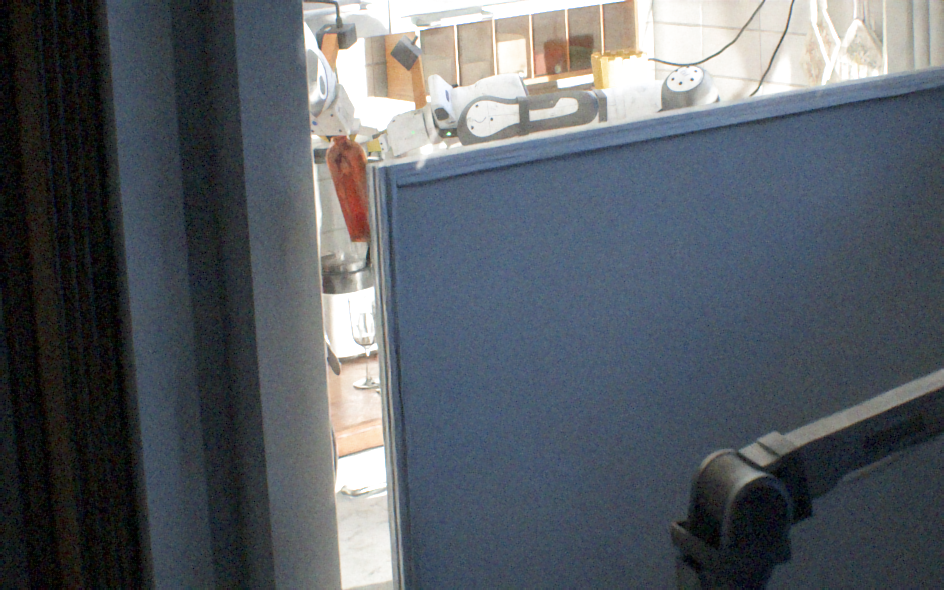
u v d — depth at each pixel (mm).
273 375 2058
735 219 2309
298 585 2105
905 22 2805
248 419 2084
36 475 2060
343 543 3283
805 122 2351
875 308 2451
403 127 3813
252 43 1999
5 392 2434
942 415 1732
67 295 2022
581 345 2208
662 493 2298
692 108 2248
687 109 2243
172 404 2065
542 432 2193
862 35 4120
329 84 3719
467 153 2072
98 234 2021
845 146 2391
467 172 2076
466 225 2106
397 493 2077
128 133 2001
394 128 3815
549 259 2170
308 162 2053
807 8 4317
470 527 2155
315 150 4063
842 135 2386
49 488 2088
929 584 2568
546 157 2128
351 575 3142
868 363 2456
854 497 2471
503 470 2170
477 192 2109
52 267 2000
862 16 4115
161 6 2006
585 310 2205
